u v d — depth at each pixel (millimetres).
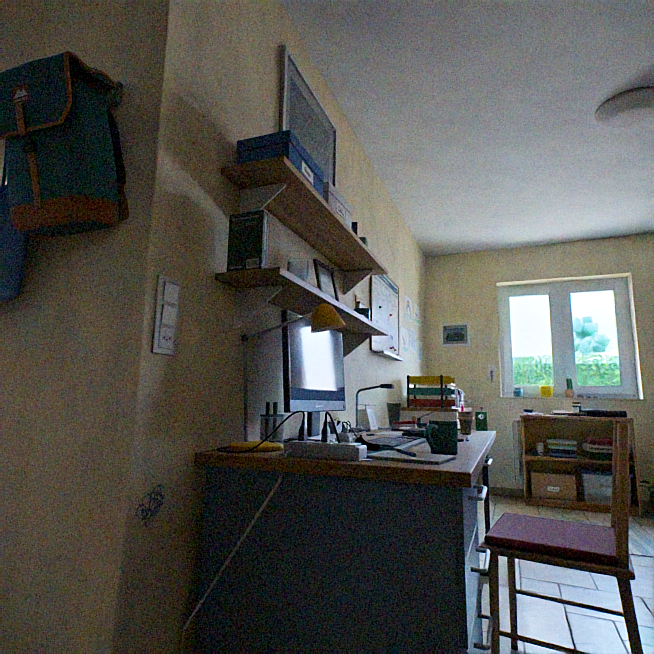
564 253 4621
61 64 1017
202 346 1328
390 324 3438
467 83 2372
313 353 1685
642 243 4383
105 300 1176
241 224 1412
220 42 1488
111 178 1130
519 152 3006
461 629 952
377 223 3251
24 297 1293
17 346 1271
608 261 4464
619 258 4434
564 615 1970
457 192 3580
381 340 3172
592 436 4260
